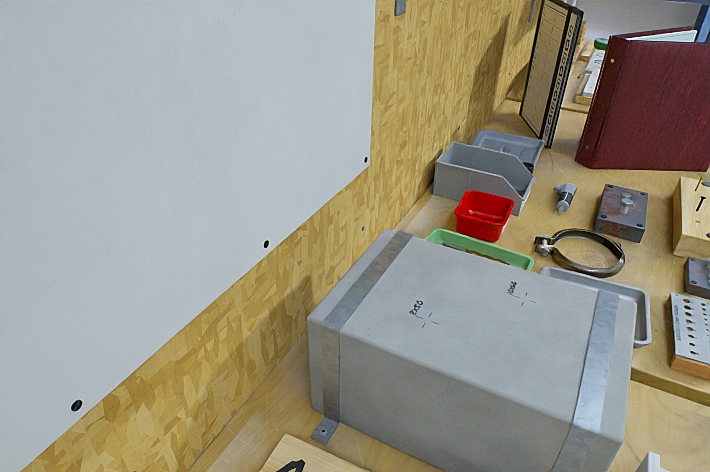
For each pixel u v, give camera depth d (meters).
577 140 1.261
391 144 0.794
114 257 0.293
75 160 0.253
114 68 0.258
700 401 0.631
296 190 0.458
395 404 0.512
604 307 0.524
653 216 0.966
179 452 0.510
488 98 1.321
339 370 0.527
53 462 0.367
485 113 1.339
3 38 0.207
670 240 0.899
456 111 1.078
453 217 0.952
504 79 1.438
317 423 0.580
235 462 0.538
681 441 0.564
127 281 0.307
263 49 0.360
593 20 4.359
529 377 0.449
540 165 1.140
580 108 1.453
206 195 0.350
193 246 0.353
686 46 0.972
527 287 0.552
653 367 0.654
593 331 0.495
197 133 0.325
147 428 0.454
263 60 0.364
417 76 0.812
